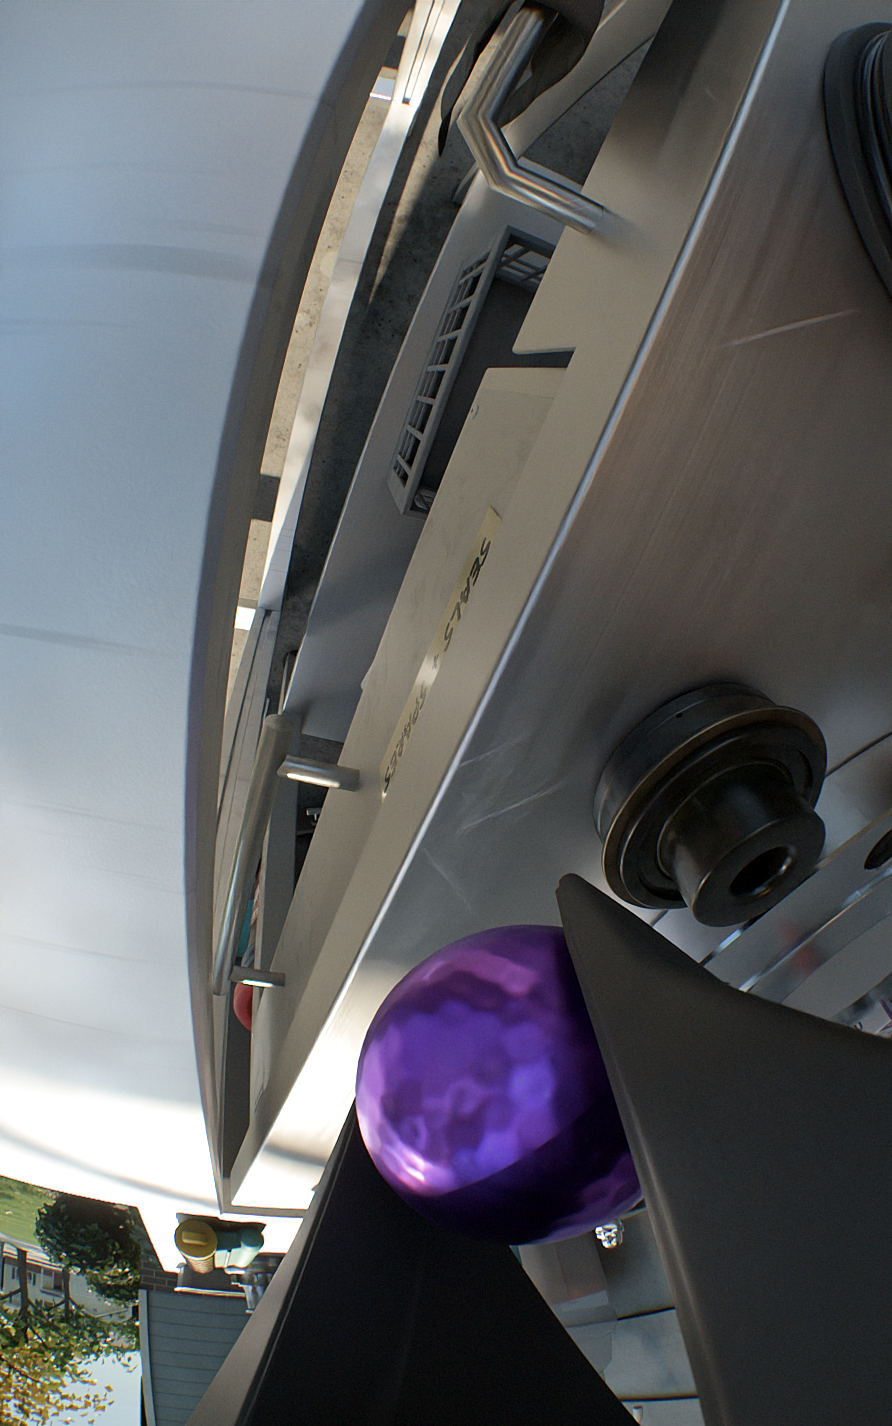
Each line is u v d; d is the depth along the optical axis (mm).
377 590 782
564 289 118
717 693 110
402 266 713
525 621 100
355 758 250
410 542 754
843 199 61
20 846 70
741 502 93
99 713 61
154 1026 99
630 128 96
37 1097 120
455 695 120
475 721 110
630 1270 493
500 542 116
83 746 63
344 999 155
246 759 534
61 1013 94
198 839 79
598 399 87
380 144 507
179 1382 2005
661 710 112
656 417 83
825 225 65
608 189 104
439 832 123
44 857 72
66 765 64
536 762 117
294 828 660
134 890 77
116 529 51
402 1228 53
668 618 103
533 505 104
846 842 123
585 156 630
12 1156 163
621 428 84
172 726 64
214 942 356
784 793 98
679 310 74
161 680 61
